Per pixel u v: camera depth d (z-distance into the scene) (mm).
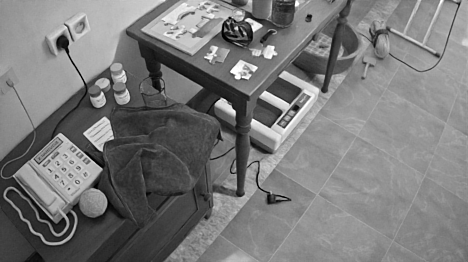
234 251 1513
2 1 820
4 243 1240
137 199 956
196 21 1239
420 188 1657
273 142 1691
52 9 972
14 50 932
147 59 1325
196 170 1086
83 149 1069
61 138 1052
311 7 1294
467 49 2262
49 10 965
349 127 1874
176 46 1159
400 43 2266
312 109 1944
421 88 2035
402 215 1581
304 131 1863
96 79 1234
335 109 1943
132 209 941
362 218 1583
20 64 974
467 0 2646
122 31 1263
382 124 1883
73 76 1179
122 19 1231
